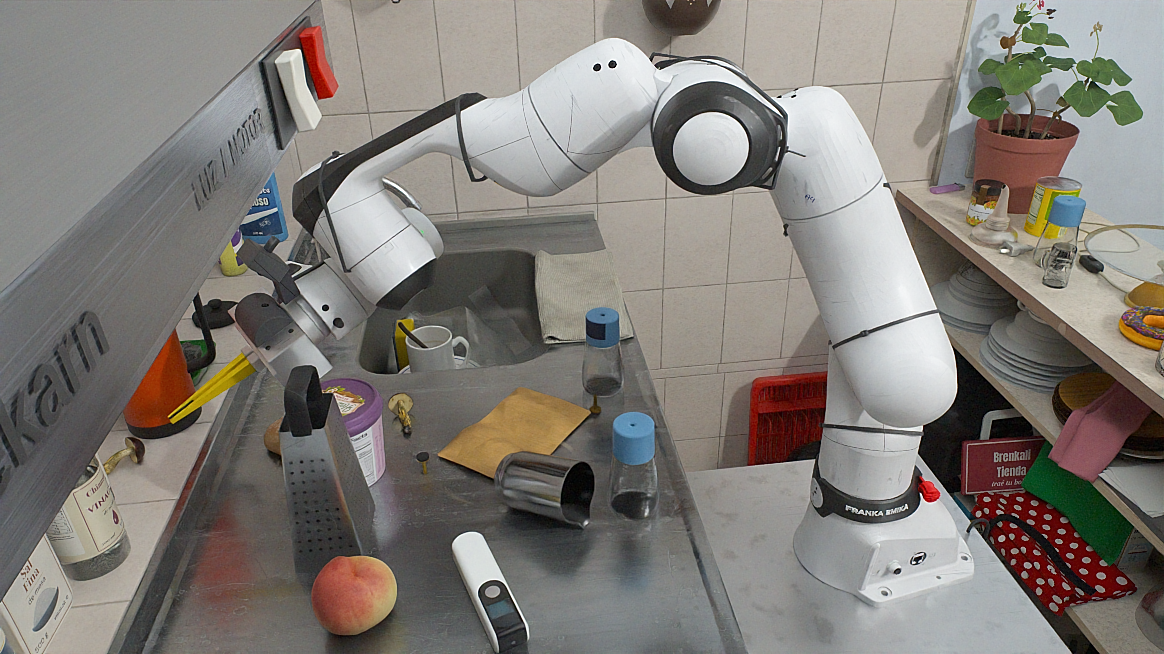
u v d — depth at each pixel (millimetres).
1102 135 1838
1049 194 1553
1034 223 1594
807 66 1678
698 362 2016
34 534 120
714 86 727
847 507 975
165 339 171
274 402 1213
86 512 831
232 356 1252
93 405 140
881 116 1751
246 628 857
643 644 825
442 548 947
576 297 1465
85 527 836
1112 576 1496
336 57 1562
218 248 207
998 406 1719
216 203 208
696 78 759
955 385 809
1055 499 1617
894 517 976
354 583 814
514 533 965
